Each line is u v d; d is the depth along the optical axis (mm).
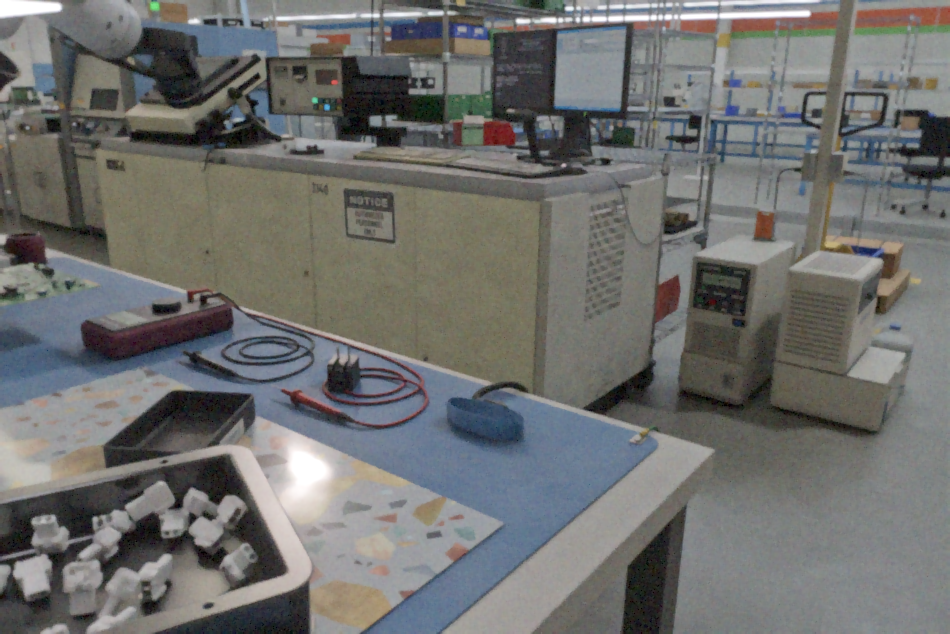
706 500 2325
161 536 538
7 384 848
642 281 2843
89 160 5773
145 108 3606
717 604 1858
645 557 712
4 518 507
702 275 2940
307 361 927
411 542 560
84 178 5890
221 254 3344
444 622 480
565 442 724
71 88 5780
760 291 2896
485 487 641
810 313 2815
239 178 3132
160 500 542
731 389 2964
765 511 2268
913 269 5337
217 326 1023
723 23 16693
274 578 465
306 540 561
